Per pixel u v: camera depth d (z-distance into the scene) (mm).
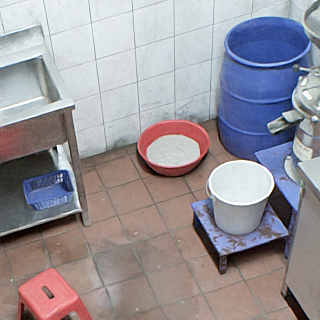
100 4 2944
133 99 3398
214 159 3457
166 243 3162
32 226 3374
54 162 3436
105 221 3313
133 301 2988
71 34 3020
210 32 3208
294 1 3158
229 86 3129
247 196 2985
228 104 3211
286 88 3016
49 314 2705
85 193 3131
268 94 3034
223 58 3146
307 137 2629
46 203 3201
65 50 3075
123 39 3111
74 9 2929
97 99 3339
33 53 2965
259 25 3177
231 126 3284
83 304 2792
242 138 3289
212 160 3451
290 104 3104
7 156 2875
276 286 2912
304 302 2615
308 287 2533
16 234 3358
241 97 3105
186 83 3409
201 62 3334
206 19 3146
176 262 3082
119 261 3141
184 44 3222
